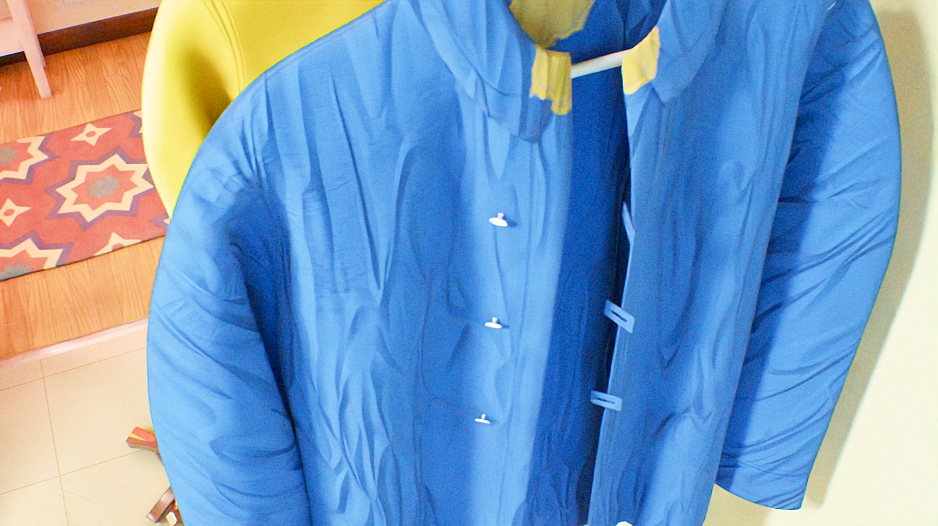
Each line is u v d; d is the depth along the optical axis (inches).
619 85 26.14
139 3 134.65
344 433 28.18
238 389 25.19
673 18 22.73
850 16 26.60
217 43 25.49
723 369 33.82
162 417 25.53
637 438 38.28
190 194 21.66
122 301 101.37
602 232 29.95
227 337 23.95
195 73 26.05
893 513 37.82
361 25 20.89
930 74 29.88
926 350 33.60
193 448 26.01
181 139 26.70
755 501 41.10
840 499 41.07
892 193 29.67
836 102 28.31
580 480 40.43
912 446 35.68
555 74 22.56
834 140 29.03
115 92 127.29
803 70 26.14
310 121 21.33
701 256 30.09
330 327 25.17
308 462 29.77
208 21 24.80
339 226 22.97
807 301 33.02
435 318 27.63
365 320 25.16
